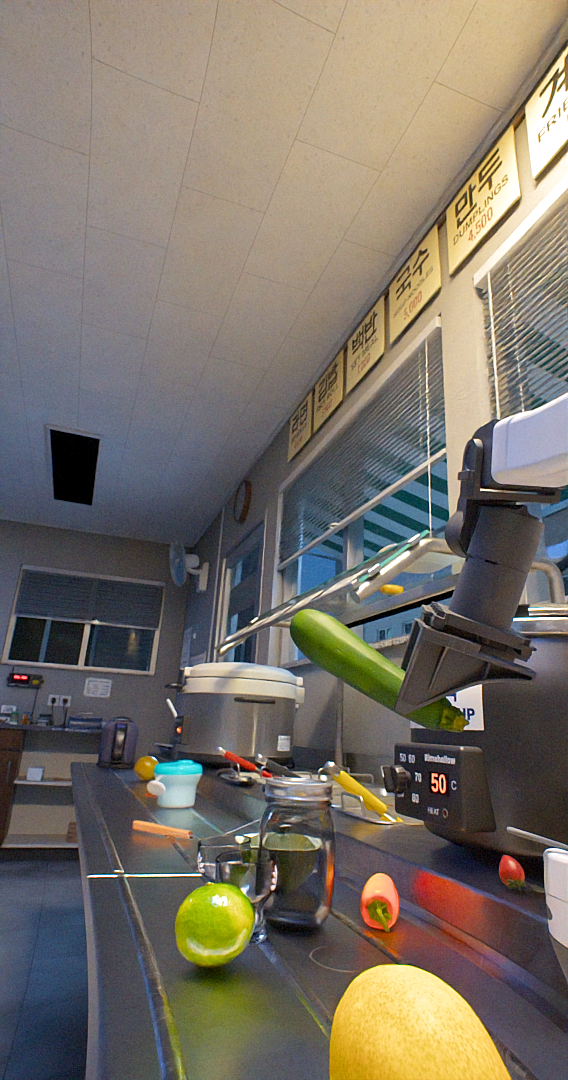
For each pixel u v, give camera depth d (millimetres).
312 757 2165
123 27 1536
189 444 3760
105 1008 397
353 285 2354
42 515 5268
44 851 4317
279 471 3325
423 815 674
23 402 3383
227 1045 361
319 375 2897
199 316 2583
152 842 930
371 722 1850
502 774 620
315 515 2690
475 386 1612
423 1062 252
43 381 3159
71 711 5044
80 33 1559
